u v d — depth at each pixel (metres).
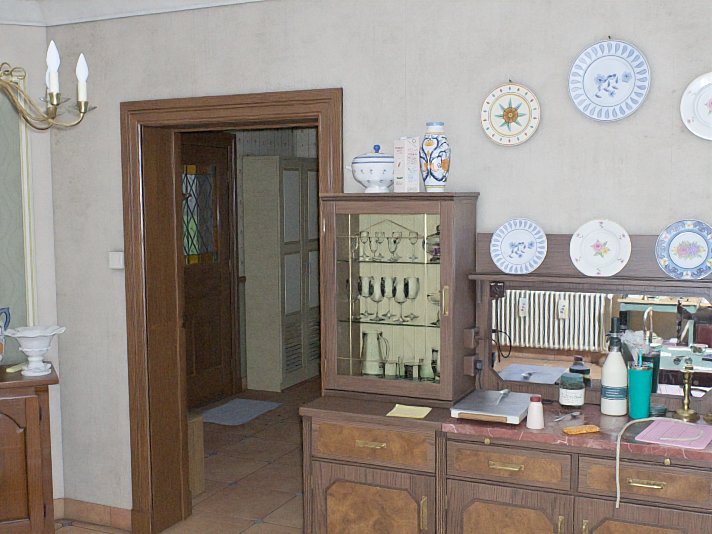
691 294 3.154
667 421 3.068
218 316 7.222
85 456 4.508
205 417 6.657
